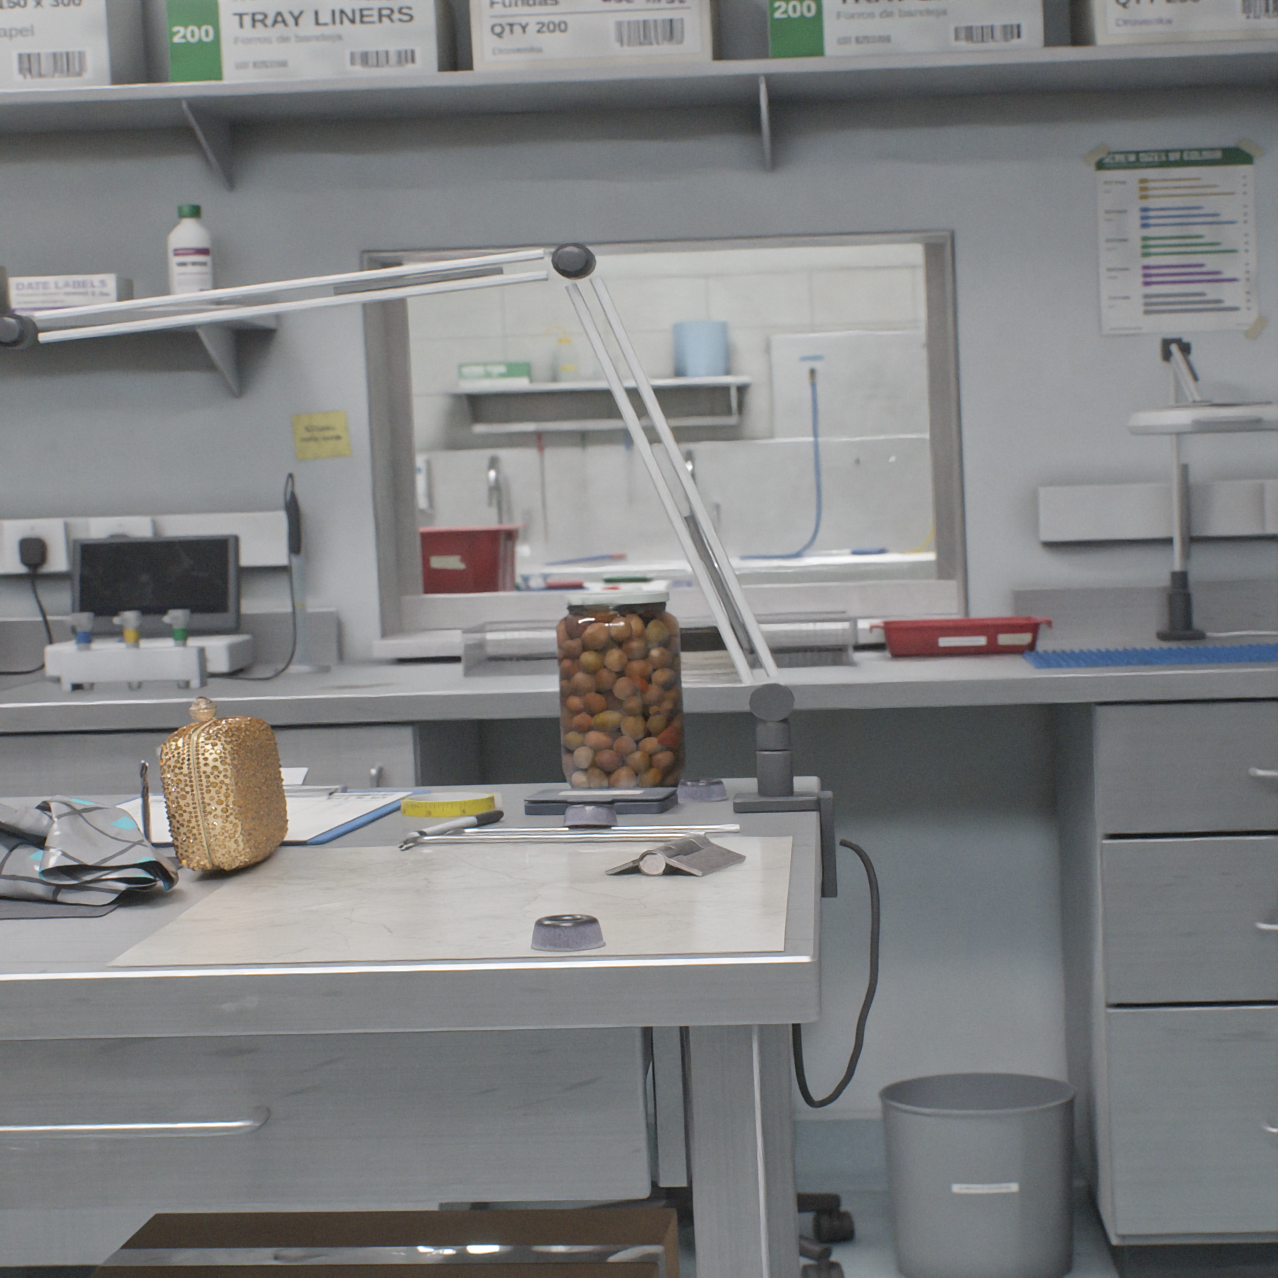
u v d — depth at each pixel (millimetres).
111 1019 1502
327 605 4204
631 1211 2281
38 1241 3608
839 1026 4209
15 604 4230
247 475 4196
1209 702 3477
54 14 3868
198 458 4198
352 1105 1525
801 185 4119
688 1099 1523
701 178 4127
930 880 4185
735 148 4121
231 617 4022
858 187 4115
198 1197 1534
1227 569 4127
